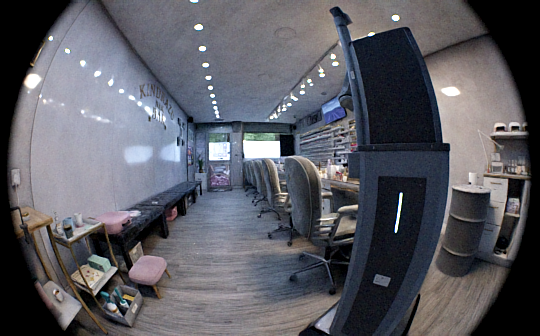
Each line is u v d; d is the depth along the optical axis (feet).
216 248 5.624
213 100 12.395
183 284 3.315
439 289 1.693
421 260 0.755
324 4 3.203
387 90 1.011
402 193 0.950
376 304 0.970
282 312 2.642
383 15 2.884
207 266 4.378
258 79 9.327
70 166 2.080
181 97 10.814
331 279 3.261
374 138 1.166
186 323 2.022
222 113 16.304
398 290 0.843
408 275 0.814
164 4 2.493
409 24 2.693
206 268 4.262
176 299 2.680
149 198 7.377
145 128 6.915
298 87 10.521
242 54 6.518
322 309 2.597
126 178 5.255
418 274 0.744
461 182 3.424
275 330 2.122
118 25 2.341
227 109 15.108
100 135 3.440
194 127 19.228
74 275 1.192
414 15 2.122
